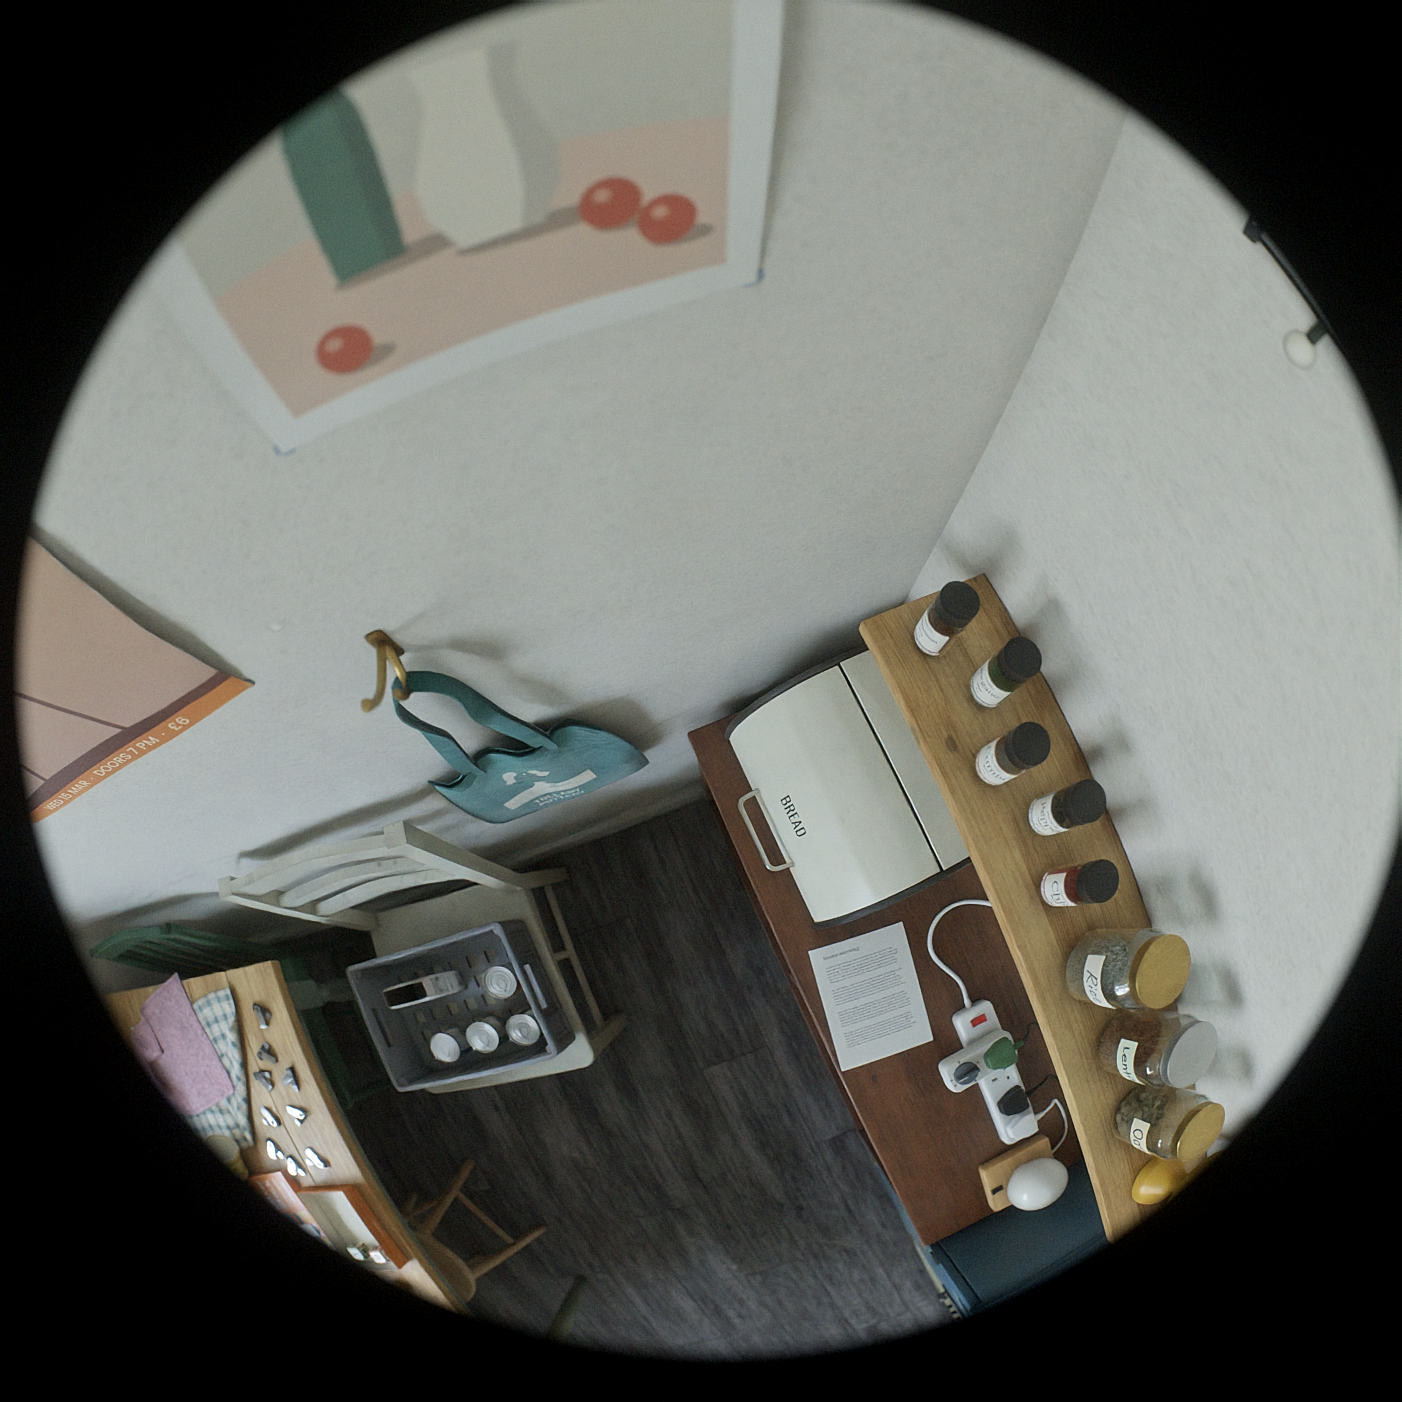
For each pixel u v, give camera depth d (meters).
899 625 0.668
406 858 0.884
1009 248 0.328
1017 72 0.182
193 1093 0.724
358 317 0.221
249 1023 0.818
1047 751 0.515
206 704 0.412
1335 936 0.265
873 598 0.870
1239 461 0.295
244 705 0.457
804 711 0.843
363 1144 1.302
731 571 0.633
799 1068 1.454
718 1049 1.479
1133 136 0.215
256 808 0.655
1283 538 0.279
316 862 0.774
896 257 0.319
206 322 0.169
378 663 0.460
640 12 0.130
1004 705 0.635
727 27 0.145
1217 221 0.204
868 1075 0.794
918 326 0.388
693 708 0.999
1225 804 0.403
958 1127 0.749
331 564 0.372
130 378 0.167
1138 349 0.339
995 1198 0.662
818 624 0.877
